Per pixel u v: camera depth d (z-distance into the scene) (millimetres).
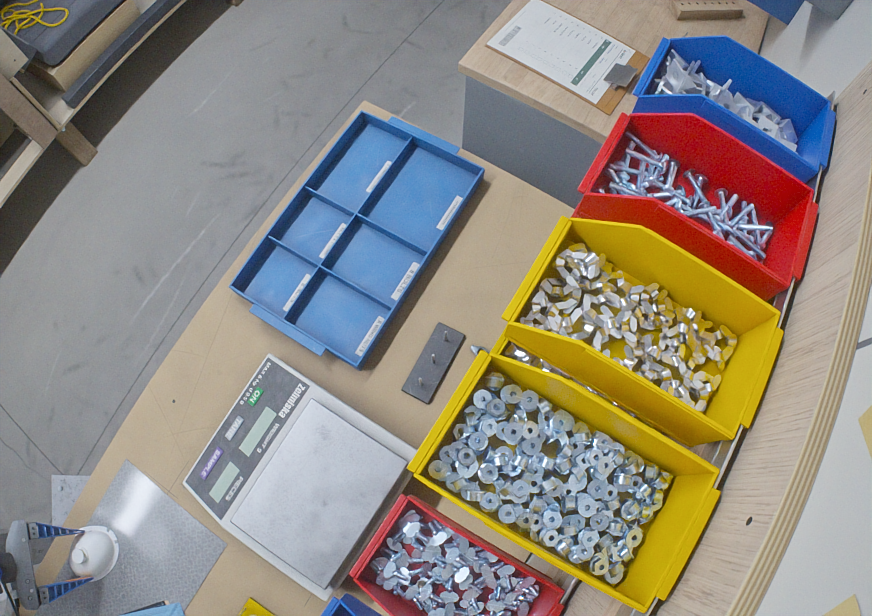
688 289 402
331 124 2094
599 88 1073
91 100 2198
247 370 886
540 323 430
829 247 339
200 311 919
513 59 1098
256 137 2085
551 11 1146
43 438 1725
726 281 361
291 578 707
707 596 262
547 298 427
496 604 509
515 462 379
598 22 1141
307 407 763
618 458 376
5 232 1997
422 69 2173
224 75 2197
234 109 2134
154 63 2246
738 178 432
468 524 809
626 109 1060
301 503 722
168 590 773
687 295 410
